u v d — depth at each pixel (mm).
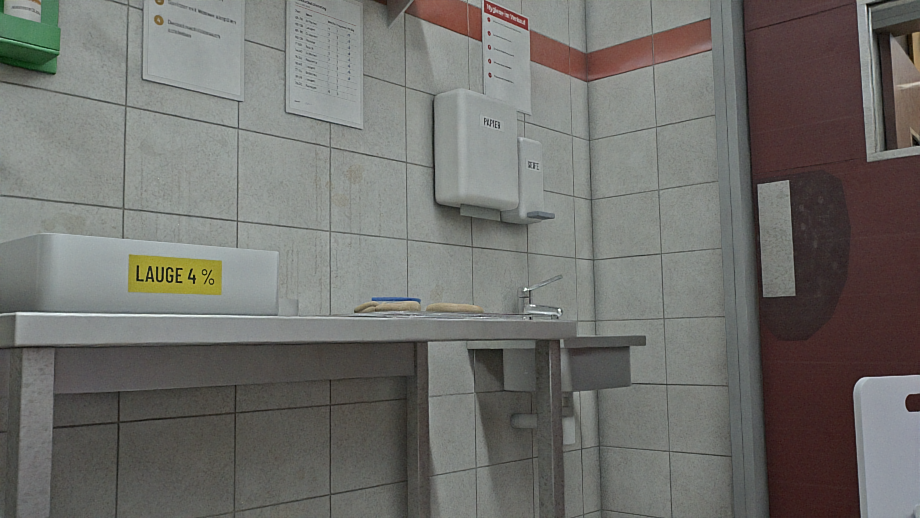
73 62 1569
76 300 1072
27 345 997
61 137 1542
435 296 2231
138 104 1657
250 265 1267
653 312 2634
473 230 2364
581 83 2830
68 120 1554
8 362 1387
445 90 2324
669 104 2643
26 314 998
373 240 2085
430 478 2164
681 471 2538
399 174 2169
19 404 1015
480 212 2286
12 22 1413
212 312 1214
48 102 1530
